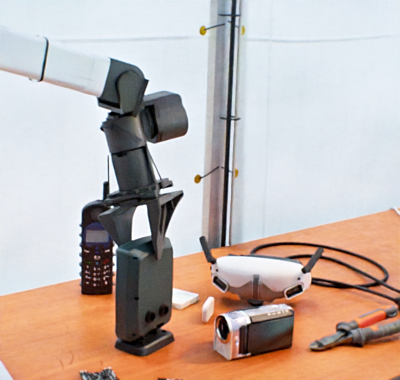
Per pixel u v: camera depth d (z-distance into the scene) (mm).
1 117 1375
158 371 1153
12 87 1377
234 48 1624
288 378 1145
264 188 1806
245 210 1783
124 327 1191
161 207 1191
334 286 1500
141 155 1199
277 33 1736
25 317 1319
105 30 1469
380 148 2035
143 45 1528
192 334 1280
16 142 1403
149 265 1187
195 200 1687
